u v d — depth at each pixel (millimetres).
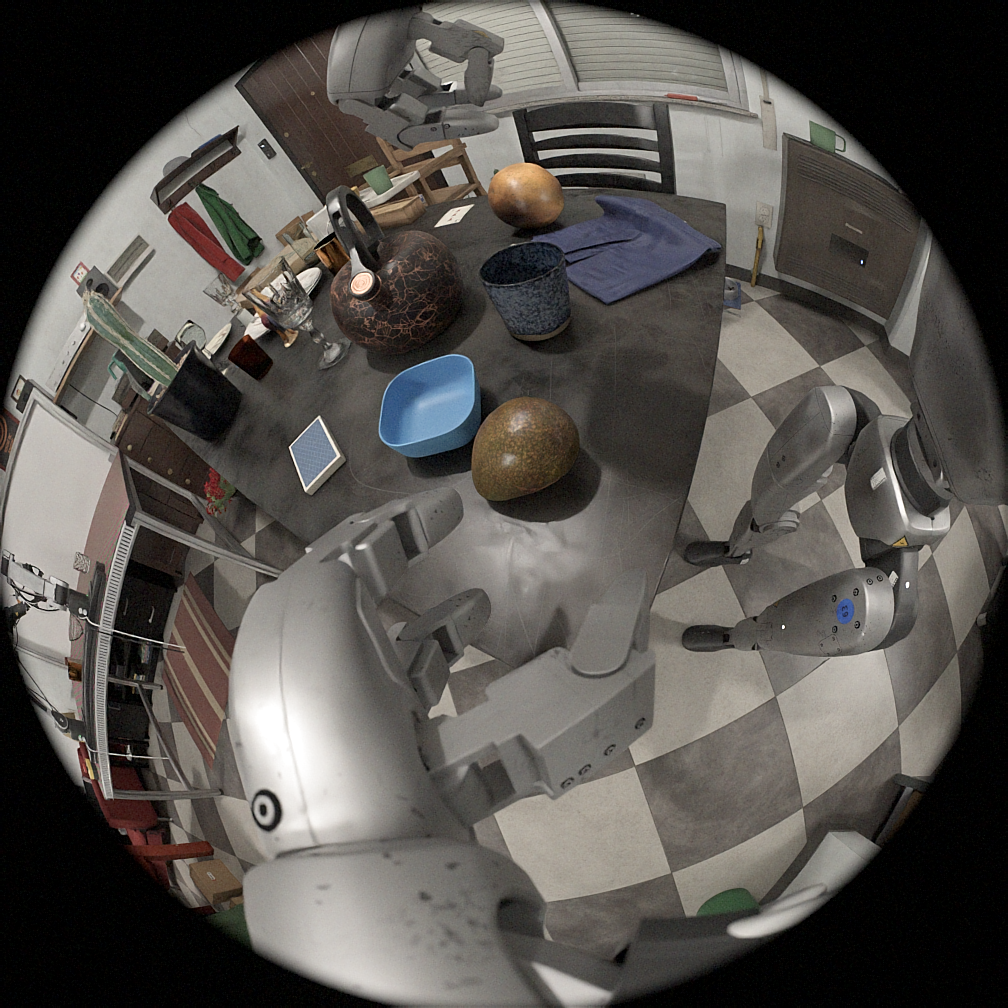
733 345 1119
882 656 583
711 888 481
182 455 1503
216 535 1640
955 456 93
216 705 1222
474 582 292
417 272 329
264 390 541
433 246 337
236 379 624
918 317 103
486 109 881
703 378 296
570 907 586
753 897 369
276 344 607
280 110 805
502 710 70
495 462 254
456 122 121
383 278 320
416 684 131
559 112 531
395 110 105
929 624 514
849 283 739
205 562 1600
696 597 881
